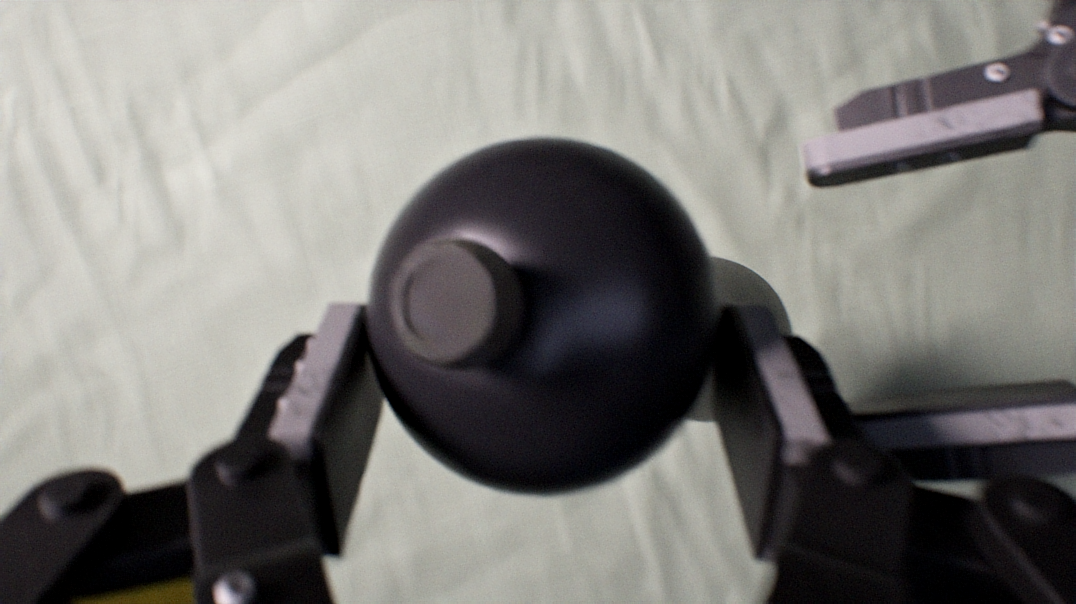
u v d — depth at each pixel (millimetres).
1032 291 373
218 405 386
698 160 377
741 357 125
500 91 379
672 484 380
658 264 113
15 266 388
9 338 389
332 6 381
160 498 103
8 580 85
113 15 384
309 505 107
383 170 382
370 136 381
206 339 386
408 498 384
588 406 112
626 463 120
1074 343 372
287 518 93
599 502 381
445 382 116
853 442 104
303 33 382
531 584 383
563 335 110
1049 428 133
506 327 102
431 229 119
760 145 375
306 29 382
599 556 382
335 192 383
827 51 374
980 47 371
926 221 374
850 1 373
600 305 110
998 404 136
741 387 125
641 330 111
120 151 386
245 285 385
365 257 383
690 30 376
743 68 375
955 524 98
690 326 115
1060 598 82
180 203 385
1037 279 372
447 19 379
